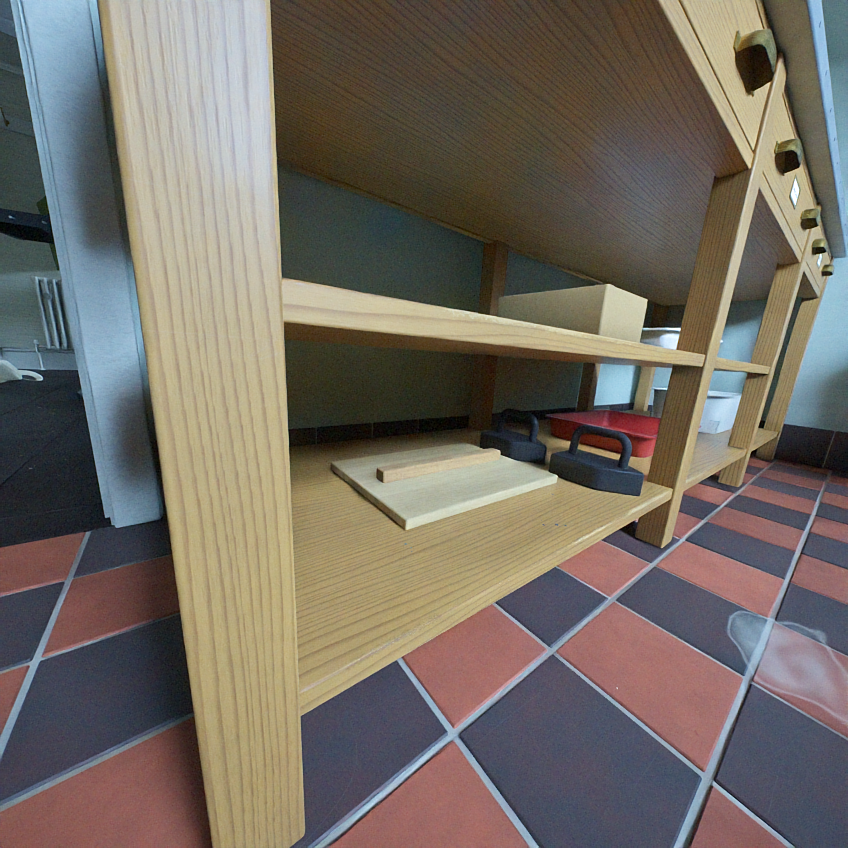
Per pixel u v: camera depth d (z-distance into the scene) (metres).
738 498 0.922
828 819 0.258
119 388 0.541
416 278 0.848
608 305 0.510
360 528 0.403
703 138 0.435
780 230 0.689
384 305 0.186
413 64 0.360
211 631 0.162
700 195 0.586
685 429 0.585
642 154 0.485
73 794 0.244
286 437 0.164
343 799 0.251
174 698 0.313
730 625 0.452
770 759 0.296
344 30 0.327
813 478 1.159
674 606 0.481
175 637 0.377
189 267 0.128
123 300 0.522
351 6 0.304
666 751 0.297
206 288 0.133
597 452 0.833
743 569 0.585
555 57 0.341
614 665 0.379
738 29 0.373
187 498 0.144
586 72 0.356
